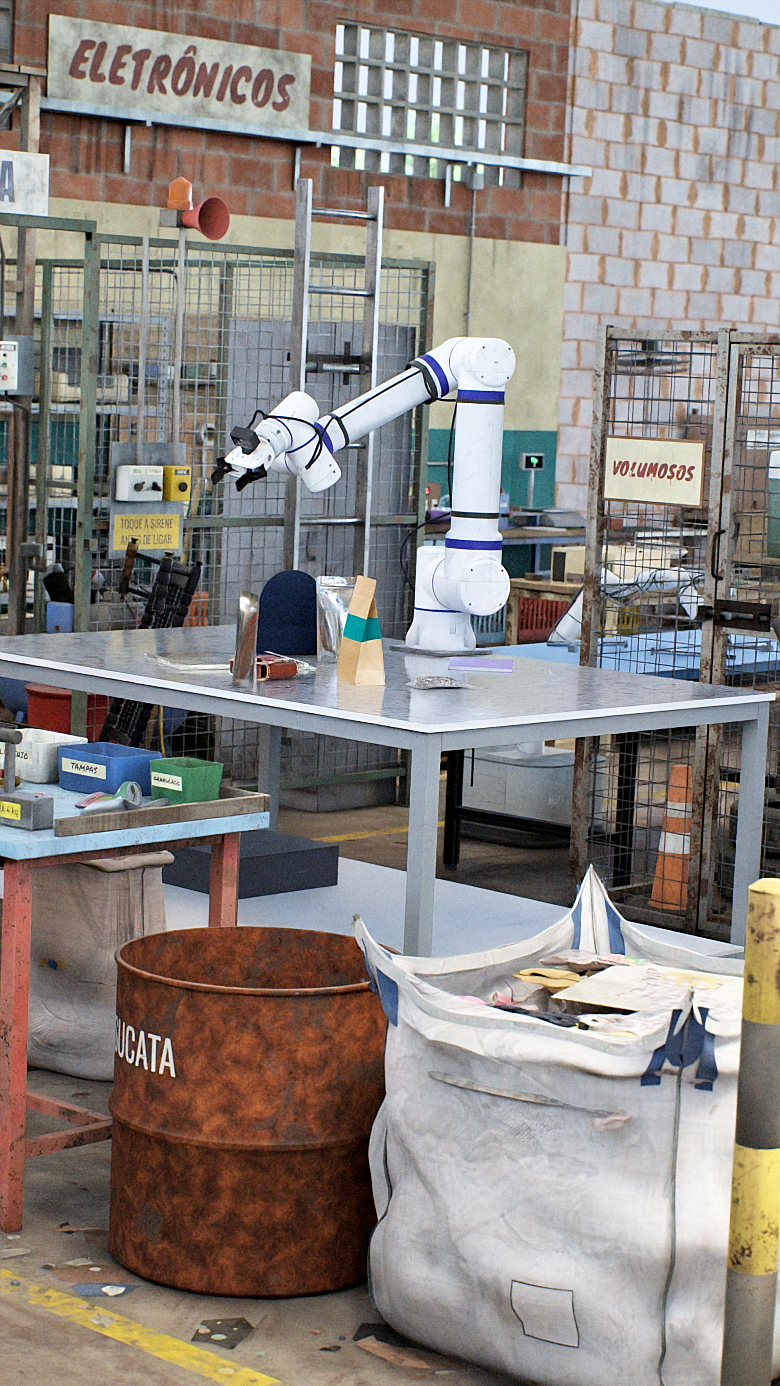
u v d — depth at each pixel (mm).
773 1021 4002
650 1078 4421
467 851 9697
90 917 6384
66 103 13268
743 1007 4030
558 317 16351
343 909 7381
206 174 14211
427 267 10394
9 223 8924
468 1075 4587
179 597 8735
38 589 12166
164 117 13730
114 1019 6395
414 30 15210
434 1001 4683
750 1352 4059
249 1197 4950
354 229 15021
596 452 8317
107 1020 6403
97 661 7128
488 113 15763
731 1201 4066
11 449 12089
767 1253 4046
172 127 14007
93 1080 6434
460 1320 4615
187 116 13840
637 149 16712
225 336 11252
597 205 16496
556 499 16524
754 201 17629
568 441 16545
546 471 16427
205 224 9387
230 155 14317
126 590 9025
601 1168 4470
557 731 6487
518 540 15391
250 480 7103
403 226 15320
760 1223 4037
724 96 17280
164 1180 4996
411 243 15361
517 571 16335
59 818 5219
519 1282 4485
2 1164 5288
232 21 14224
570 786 9853
